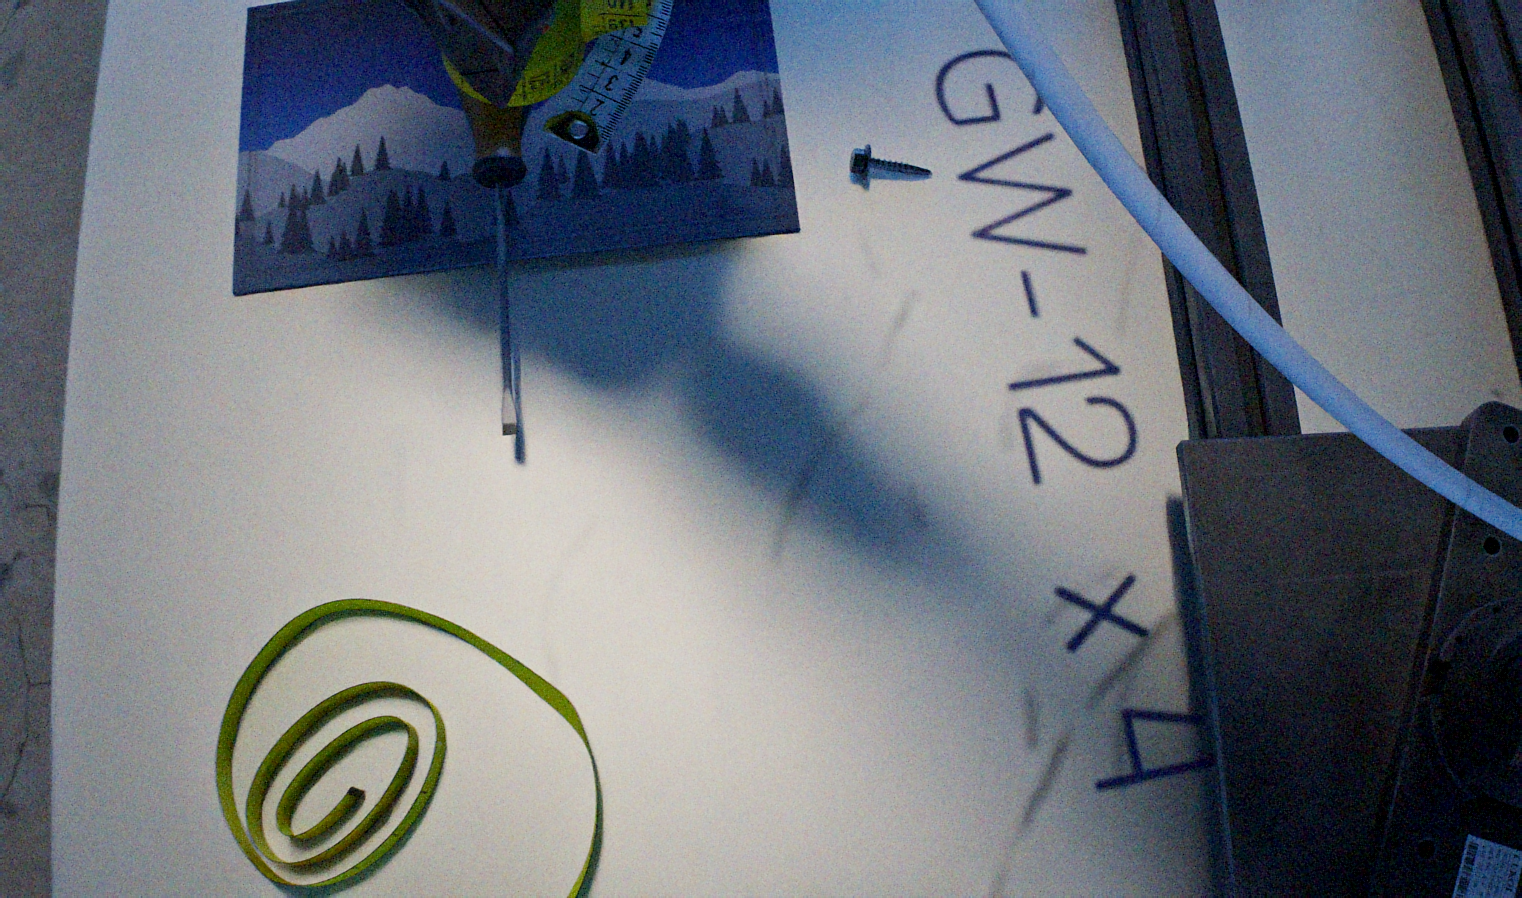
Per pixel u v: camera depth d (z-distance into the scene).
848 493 0.479
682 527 0.475
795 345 0.496
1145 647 0.461
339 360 0.494
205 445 0.484
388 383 0.491
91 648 0.460
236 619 0.464
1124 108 0.527
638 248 0.508
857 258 0.506
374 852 0.427
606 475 0.481
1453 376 0.492
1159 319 0.499
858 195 0.514
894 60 0.533
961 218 0.511
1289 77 0.532
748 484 0.480
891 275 0.504
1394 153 0.522
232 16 0.542
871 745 0.452
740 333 0.497
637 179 0.513
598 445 0.484
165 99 0.530
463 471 0.481
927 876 0.438
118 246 0.509
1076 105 0.195
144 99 0.530
